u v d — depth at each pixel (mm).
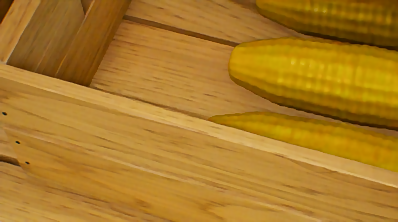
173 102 665
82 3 646
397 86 601
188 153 534
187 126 512
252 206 561
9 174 655
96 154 581
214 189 562
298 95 625
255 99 661
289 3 660
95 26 660
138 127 529
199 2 709
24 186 649
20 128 595
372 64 610
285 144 501
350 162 492
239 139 505
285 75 623
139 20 709
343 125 597
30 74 538
